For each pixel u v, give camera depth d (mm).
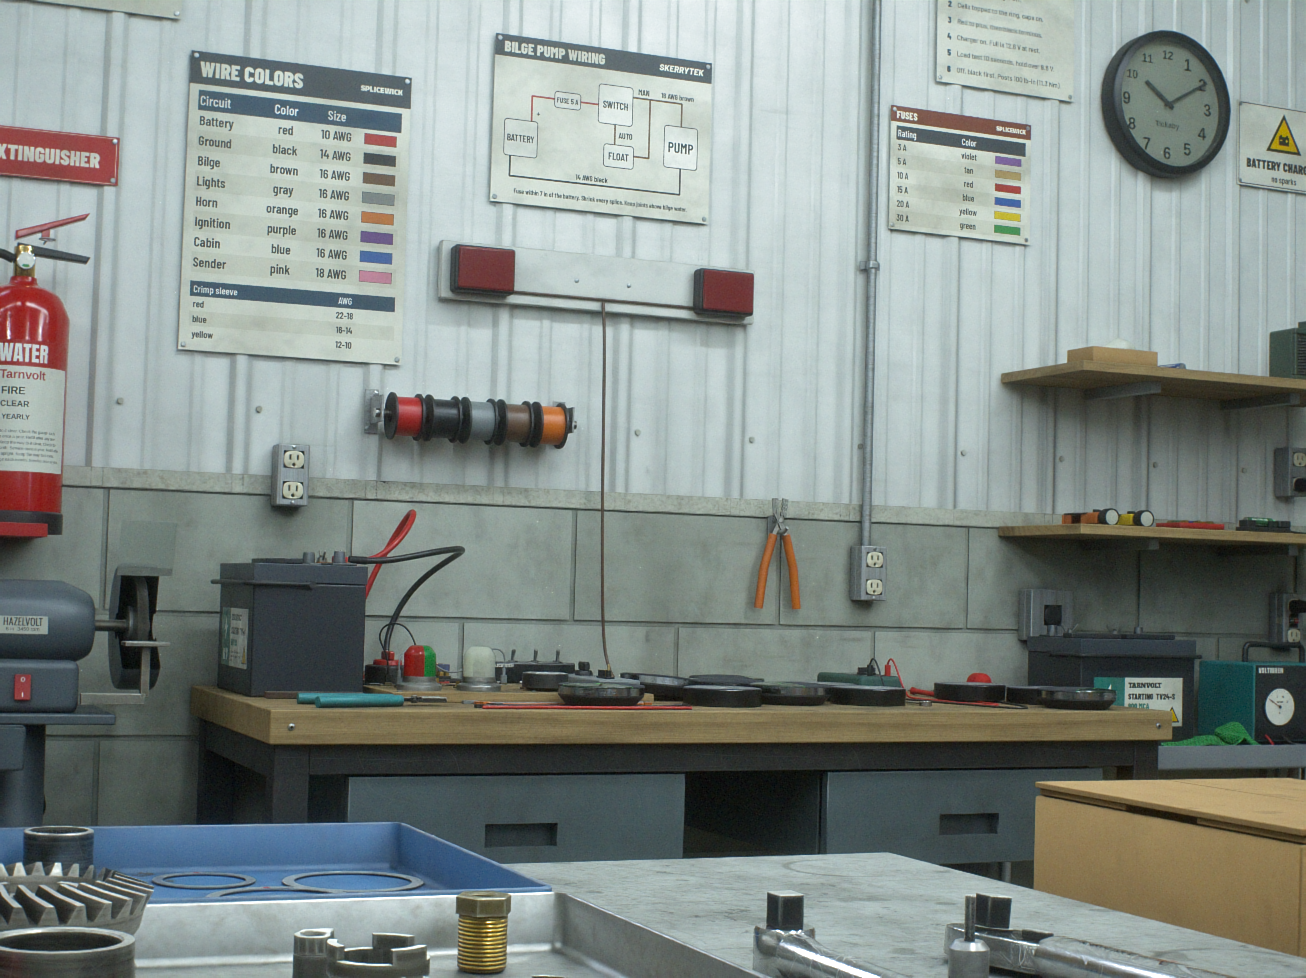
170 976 831
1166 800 1201
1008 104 3907
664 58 3605
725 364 3643
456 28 3460
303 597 2965
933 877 1221
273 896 887
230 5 3305
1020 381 3832
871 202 3748
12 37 3163
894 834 3070
